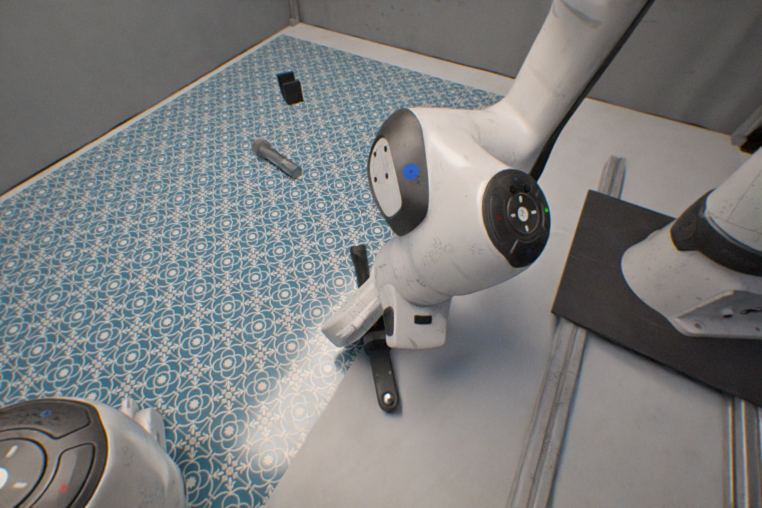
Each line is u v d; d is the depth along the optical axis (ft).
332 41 3.433
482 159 0.811
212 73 3.070
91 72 2.339
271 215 2.073
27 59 2.031
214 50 3.047
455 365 1.546
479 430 1.392
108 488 0.445
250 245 1.941
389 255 1.097
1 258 1.894
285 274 1.828
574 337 1.535
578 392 1.477
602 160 2.364
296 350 1.586
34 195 2.178
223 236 1.980
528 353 1.577
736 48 2.194
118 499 0.465
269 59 3.214
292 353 1.578
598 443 1.364
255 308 1.712
